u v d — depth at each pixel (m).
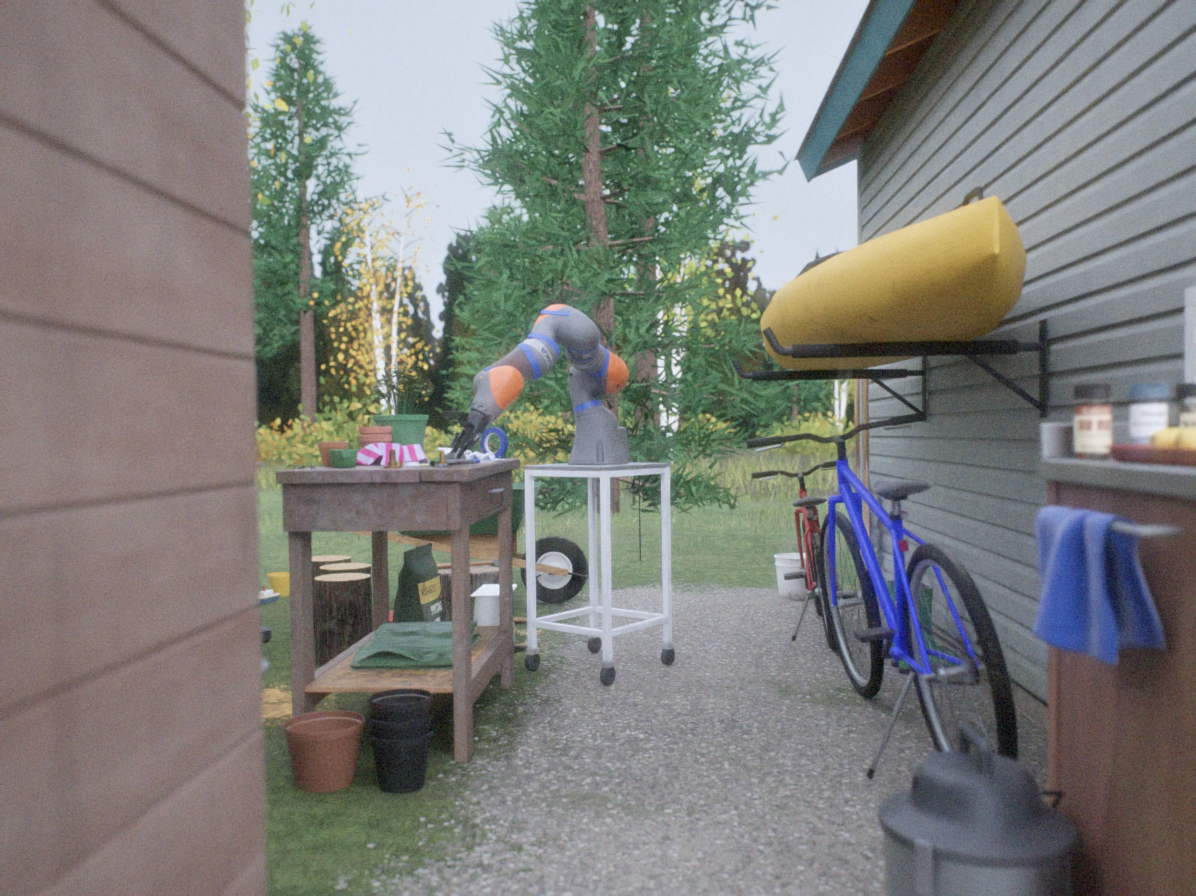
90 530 0.864
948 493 4.140
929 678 2.536
